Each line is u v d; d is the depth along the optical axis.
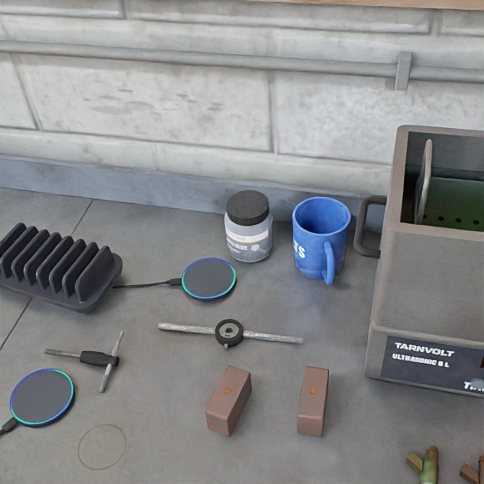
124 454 0.720
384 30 0.755
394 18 0.742
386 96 0.819
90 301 0.853
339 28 0.768
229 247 0.923
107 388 0.786
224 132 0.928
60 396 0.772
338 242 0.840
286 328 0.835
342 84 0.822
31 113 1.000
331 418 0.735
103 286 0.872
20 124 1.022
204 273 0.906
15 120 1.018
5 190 1.092
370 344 0.706
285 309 0.858
